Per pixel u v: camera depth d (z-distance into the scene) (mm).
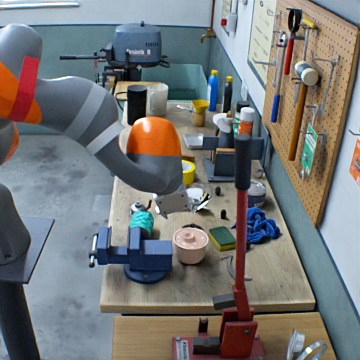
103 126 972
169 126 1044
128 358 1145
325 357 1168
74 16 3714
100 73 4001
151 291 1365
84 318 2390
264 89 2091
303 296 1373
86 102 952
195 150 2173
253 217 1671
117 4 3688
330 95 1255
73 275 2673
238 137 842
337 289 1233
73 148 4059
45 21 3715
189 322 1267
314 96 1384
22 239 1416
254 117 2291
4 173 3628
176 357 1139
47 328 2305
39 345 2202
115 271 1431
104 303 1309
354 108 1149
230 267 1465
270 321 1281
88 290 2575
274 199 1843
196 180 1937
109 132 977
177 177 1122
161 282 1401
